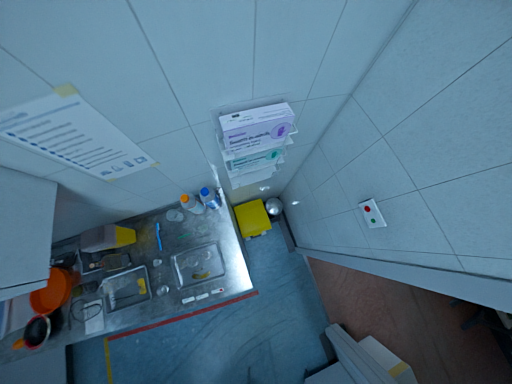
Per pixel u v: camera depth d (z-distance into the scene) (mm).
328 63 334
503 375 1259
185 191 787
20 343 617
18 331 659
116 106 267
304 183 1046
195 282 795
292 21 231
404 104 324
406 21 258
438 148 287
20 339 626
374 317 1476
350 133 525
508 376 1255
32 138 246
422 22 237
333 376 1148
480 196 241
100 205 589
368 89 398
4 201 258
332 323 1460
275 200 1600
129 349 1325
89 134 293
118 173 452
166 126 366
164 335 1387
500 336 1379
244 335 1418
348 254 755
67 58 175
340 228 771
